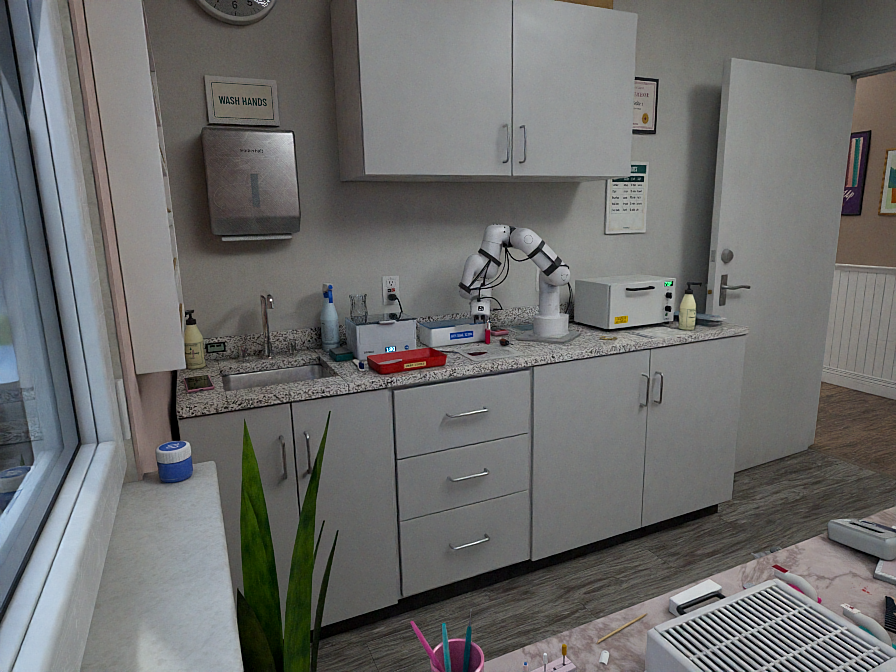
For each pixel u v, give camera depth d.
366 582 1.868
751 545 2.396
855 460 3.175
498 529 2.055
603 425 2.174
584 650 0.833
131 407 0.785
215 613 0.529
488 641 1.891
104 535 0.553
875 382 4.249
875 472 3.027
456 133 1.938
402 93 1.837
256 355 2.090
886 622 0.865
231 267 2.019
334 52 2.004
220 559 0.613
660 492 2.372
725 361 2.392
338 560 1.812
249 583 1.331
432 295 2.361
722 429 2.462
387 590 1.907
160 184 0.834
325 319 2.086
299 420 1.676
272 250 2.066
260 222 1.921
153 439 1.036
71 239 0.637
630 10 2.508
